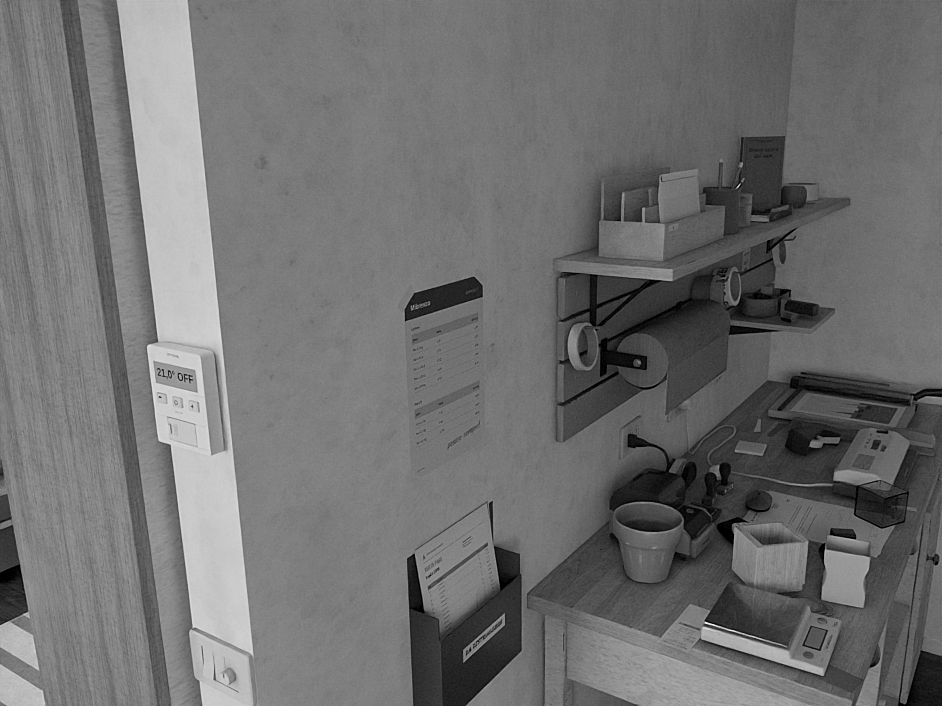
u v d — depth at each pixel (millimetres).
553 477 1736
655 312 2003
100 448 1069
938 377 2748
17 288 1094
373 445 1236
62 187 983
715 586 1712
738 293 2338
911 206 2678
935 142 2601
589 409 1770
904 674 2570
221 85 931
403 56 1176
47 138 978
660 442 2230
